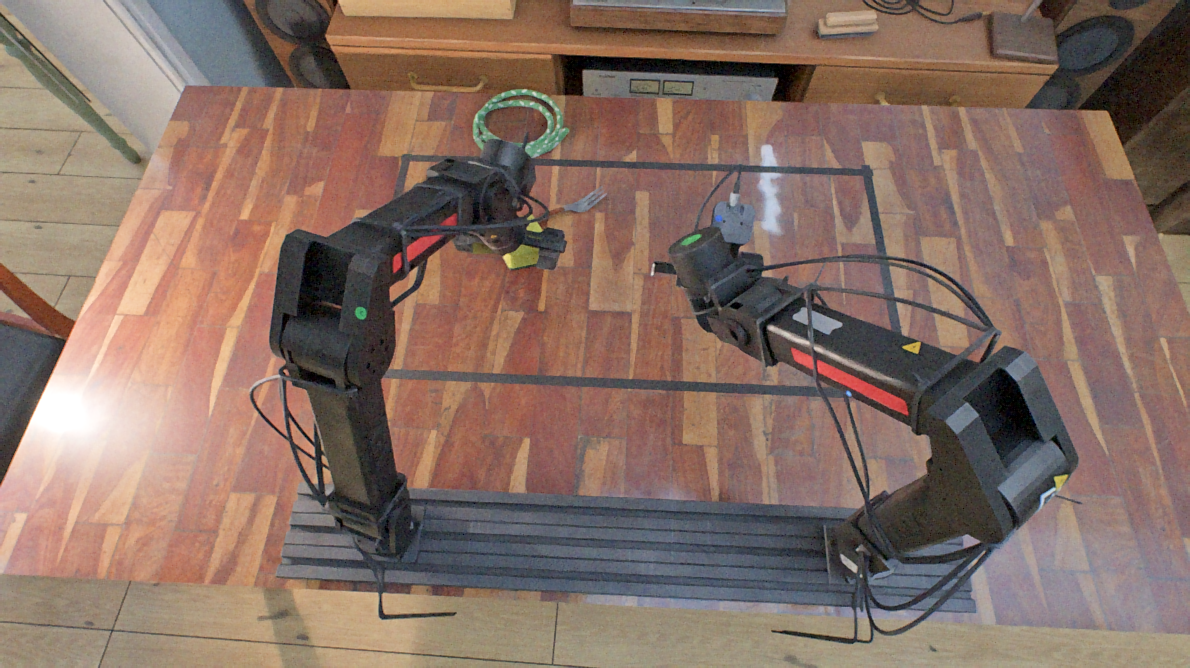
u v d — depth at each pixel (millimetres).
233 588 1493
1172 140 1518
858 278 994
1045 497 425
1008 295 979
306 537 791
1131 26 1275
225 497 853
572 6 1198
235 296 990
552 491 853
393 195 1073
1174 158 1573
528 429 891
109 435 893
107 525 839
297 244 486
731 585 769
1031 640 1431
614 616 1460
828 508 801
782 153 1106
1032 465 424
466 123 1143
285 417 553
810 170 1089
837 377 518
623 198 1066
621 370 929
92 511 847
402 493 697
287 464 872
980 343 437
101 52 1217
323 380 532
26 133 2123
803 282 992
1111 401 902
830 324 533
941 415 406
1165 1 1223
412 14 1273
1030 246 1018
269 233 1041
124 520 841
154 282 1002
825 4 1287
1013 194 1063
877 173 1085
